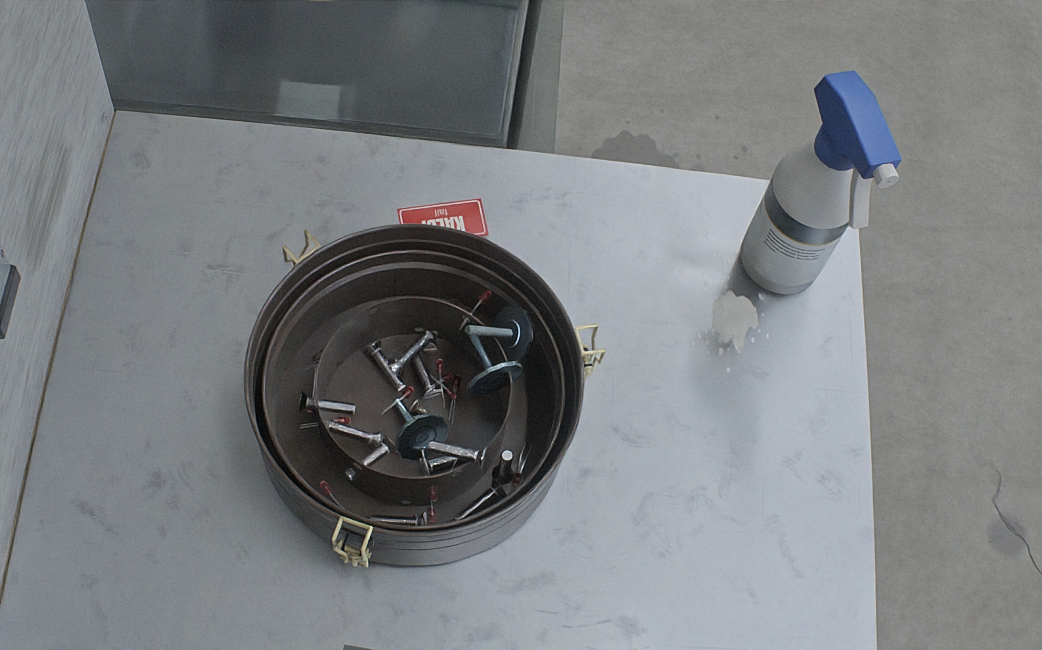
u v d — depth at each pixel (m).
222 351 0.873
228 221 0.920
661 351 0.912
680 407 0.894
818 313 0.940
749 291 0.942
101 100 0.908
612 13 2.212
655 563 0.840
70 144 0.846
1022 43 2.306
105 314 0.875
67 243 0.866
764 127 2.137
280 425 0.853
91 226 0.905
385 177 0.951
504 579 0.824
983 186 2.139
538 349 0.869
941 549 1.829
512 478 0.855
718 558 0.847
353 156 0.956
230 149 0.948
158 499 0.820
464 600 0.815
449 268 0.874
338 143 0.960
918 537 1.834
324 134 0.962
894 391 1.939
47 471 0.819
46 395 0.843
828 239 0.872
